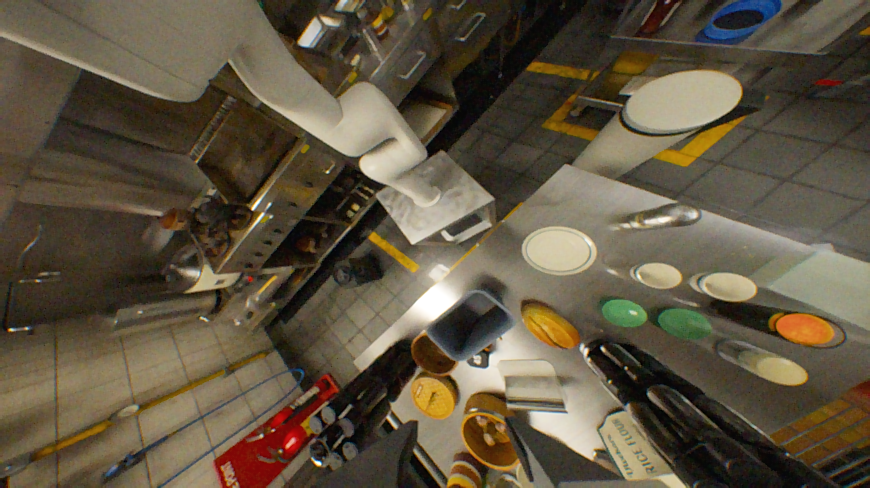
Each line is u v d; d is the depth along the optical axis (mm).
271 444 1195
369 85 256
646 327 385
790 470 169
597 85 1056
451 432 482
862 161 803
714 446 188
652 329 382
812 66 896
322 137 283
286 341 1823
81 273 1119
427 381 494
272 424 1194
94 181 912
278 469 1123
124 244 1152
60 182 853
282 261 1364
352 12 853
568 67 1291
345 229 1514
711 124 619
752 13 635
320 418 342
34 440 857
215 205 880
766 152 905
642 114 609
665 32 717
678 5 716
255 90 210
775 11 603
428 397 484
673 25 712
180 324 1519
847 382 296
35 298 1068
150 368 1229
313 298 1787
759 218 880
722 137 967
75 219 958
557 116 1267
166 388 1189
